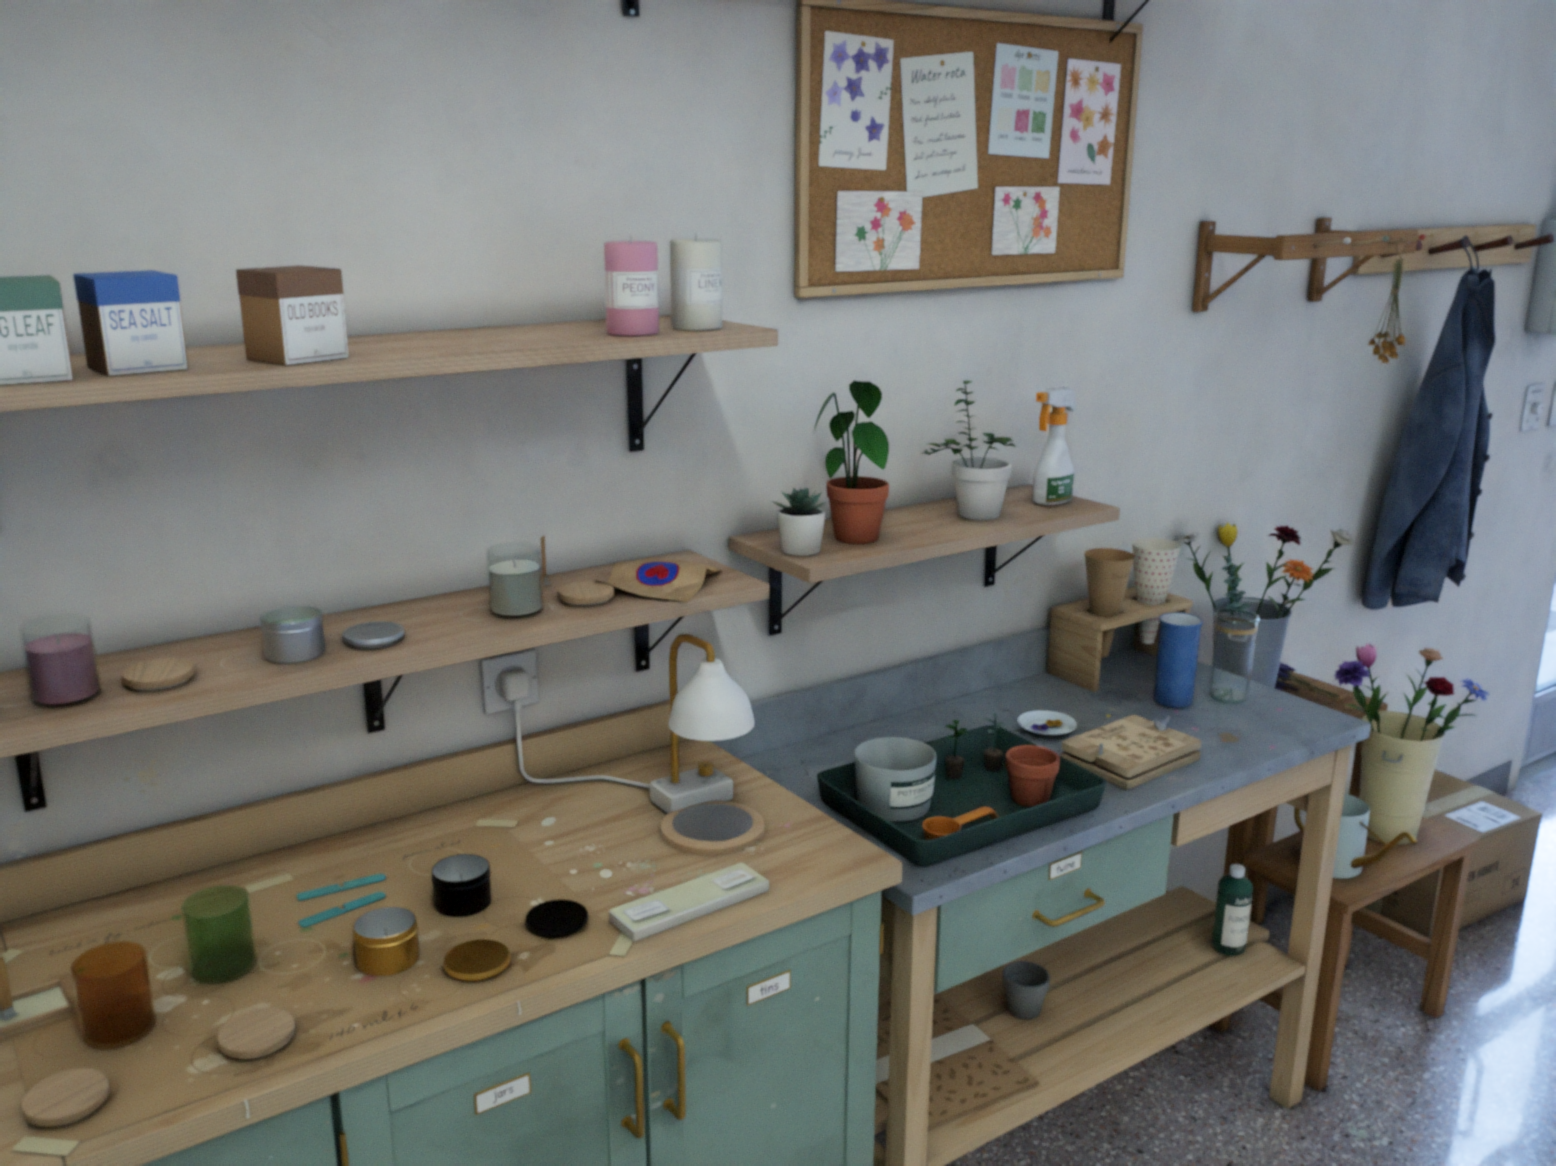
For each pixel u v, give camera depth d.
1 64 1.441
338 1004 1.481
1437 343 3.000
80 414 1.567
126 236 1.549
